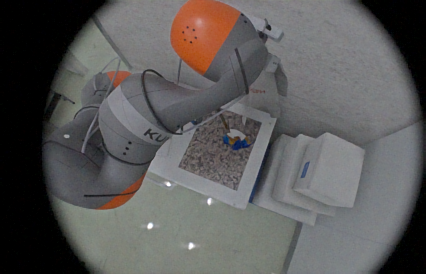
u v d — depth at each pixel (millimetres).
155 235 1572
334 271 865
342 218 1015
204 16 224
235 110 1007
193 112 285
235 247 1560
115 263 1478
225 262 1521
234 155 931
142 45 998
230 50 247
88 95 527
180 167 908
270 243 1573
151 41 934
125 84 256
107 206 339
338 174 739
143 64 1223
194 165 913
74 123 330
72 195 272
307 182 765
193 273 1486
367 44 508
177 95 263
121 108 251
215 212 1644
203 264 1512
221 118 967
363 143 1096
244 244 1568
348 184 727
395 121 772
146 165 339
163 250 1536
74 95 1983
